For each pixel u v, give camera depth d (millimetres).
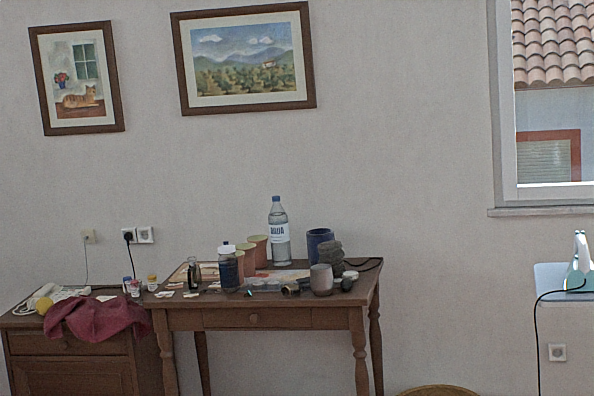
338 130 3822
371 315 3886
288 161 3899
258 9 3745
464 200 3785
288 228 3863
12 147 4147
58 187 4148
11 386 3918
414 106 3734
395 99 3743
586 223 3706
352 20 3702
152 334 3958
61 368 3855
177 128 3965
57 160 4117
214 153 3958
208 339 4178
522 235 3771
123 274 4187
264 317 3561
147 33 3890
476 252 3827
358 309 3457
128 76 3953
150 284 4029
